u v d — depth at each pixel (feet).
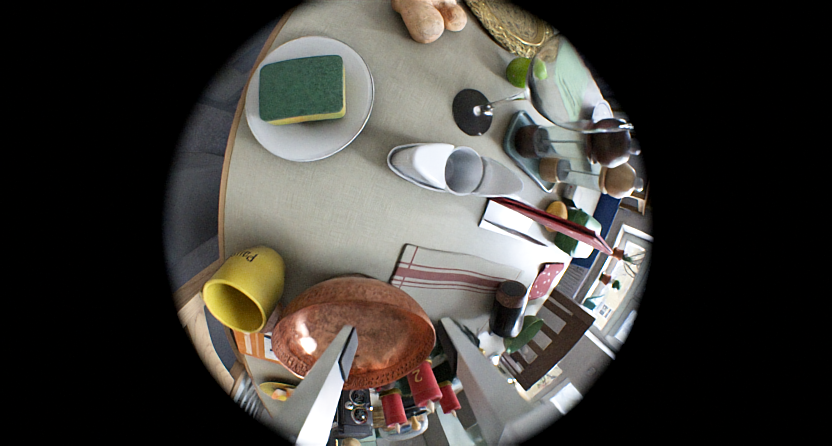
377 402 1.523
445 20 0.430
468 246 0.939
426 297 0.986
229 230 0.566
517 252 1.096
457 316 1.151
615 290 3.123
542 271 1.314
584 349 3.106
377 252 0.800
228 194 0.521
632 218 2.853
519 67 0.524
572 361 3.254
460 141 0.716
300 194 0.619
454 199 0.810
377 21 0.438
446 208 0.815
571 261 1.555
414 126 0.645
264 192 0.572
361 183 0.673
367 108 0.528
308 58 0.351
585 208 1.247
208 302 0.362
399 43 0.499
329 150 0.546
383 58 0.512
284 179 0.581
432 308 1.039
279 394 1.011
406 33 0.485
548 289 1.518
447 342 0.248
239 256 0.469
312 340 0.705
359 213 0.714
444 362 1.309
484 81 0.635
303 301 0.448
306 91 0.391
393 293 0.547
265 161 0.534
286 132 0.495
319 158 0.543
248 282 0.417
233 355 3.465
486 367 0.165
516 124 0.737
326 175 0.624
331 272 0.773
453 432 4.209
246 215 0.575
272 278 0.522
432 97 0.617
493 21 0.486
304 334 0.675
